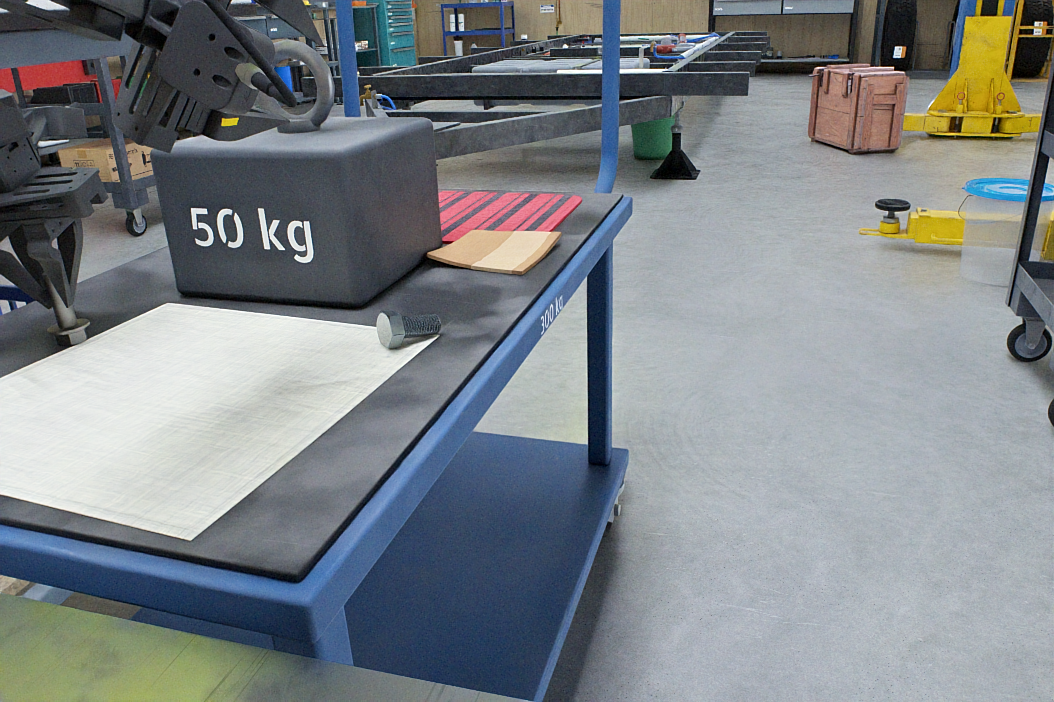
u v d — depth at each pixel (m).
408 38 9.393
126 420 0.582
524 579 1.077
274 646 0.478
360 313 0.771
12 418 0.590
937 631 1.184
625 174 4.334
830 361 2.068
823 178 4.091
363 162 0.755
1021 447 1.649
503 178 4.346
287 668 0.404
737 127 5.742
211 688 0.393
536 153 5.022
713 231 3.237
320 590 0.418
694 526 1.447
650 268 2.825
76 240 0.693
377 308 0.782
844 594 1.267
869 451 1.659
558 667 1.151
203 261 0.805
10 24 0.853
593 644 1.190
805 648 1.166
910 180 3.993
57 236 0.667
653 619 1.234
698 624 1.220
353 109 1.355
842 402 1.861
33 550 0.457
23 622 0.439
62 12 0.915
